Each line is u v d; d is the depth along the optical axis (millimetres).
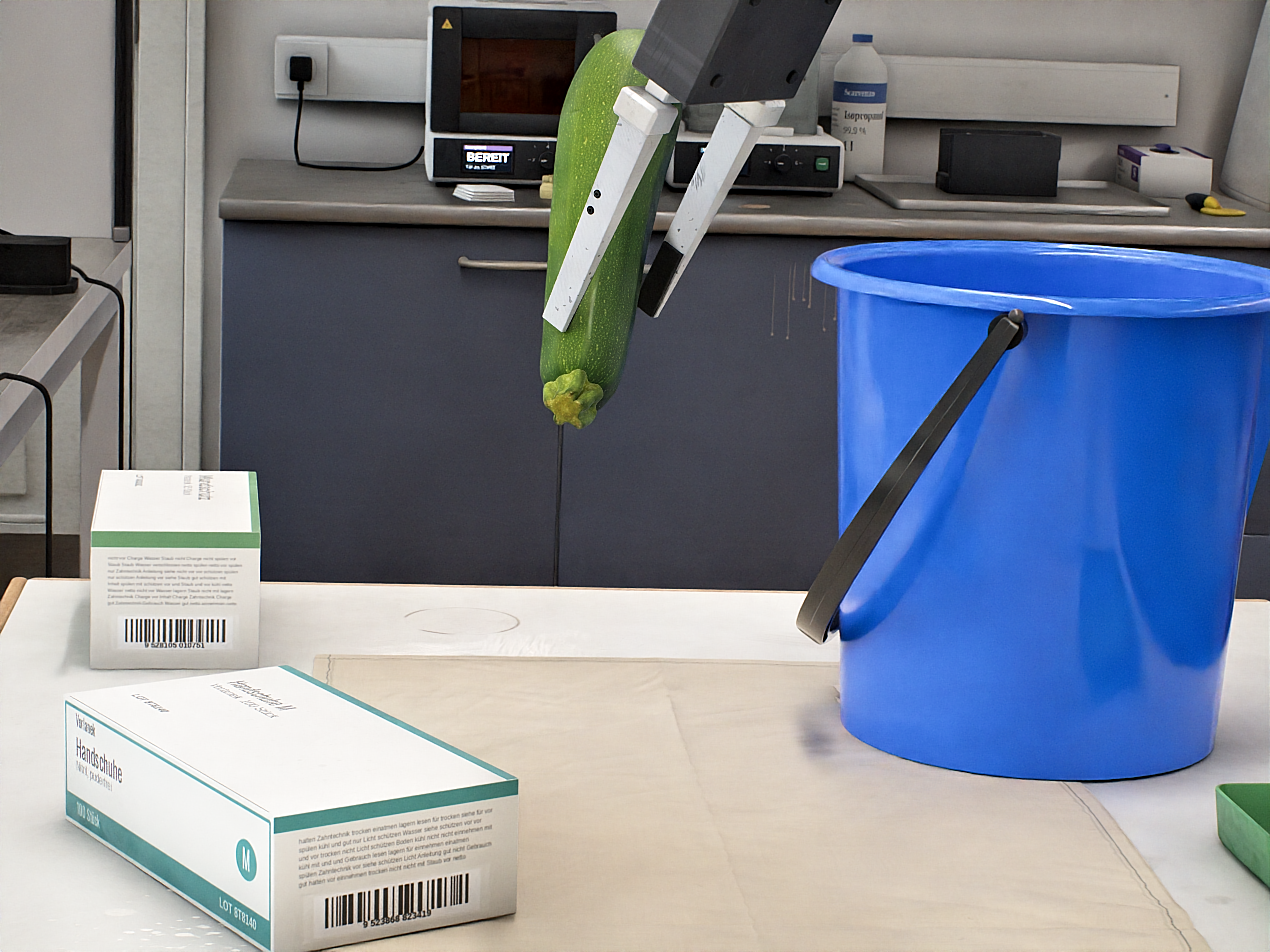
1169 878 1513
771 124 1276
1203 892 1493
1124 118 5057
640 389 4475
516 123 4601
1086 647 1651
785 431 4504
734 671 1880
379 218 4371
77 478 5081
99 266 3591
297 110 4996
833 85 4950
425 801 1378
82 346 3430
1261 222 4559
